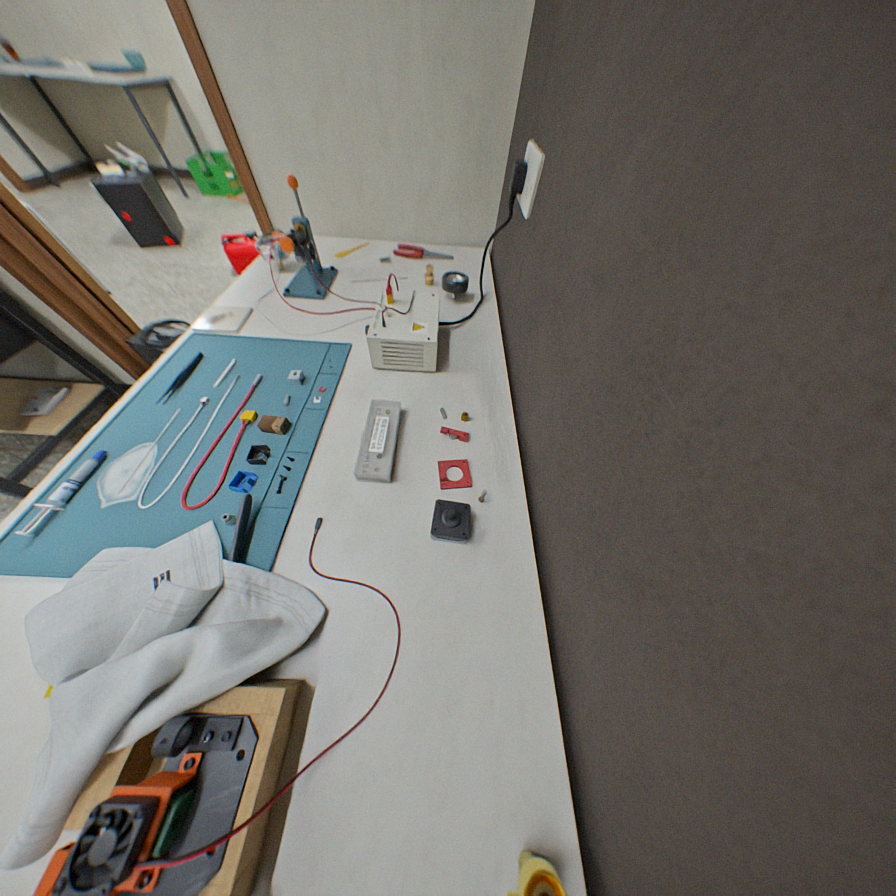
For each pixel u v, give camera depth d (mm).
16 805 189
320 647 247
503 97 556
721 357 124
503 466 365
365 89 553
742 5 124
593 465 219
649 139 177
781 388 102
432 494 337
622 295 195
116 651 218
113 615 240
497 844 191
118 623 239
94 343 1089
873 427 80
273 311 538
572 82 300
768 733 100
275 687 204
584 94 270
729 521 117
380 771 207
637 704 161
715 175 132
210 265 2166
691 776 127
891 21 81
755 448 109
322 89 555
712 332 129
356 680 235
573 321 266
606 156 226
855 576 81
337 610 263
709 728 120
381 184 672
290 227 752
